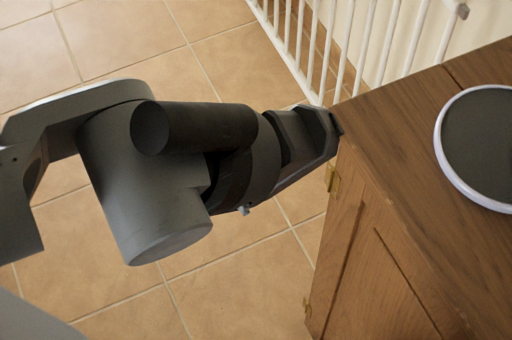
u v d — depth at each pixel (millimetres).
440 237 610
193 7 1960
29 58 1859
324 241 948
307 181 1634
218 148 431
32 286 1486
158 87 1796
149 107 387
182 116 391
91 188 1626
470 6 1144
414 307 718
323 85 1589
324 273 1018
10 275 1500
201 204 424
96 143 416
